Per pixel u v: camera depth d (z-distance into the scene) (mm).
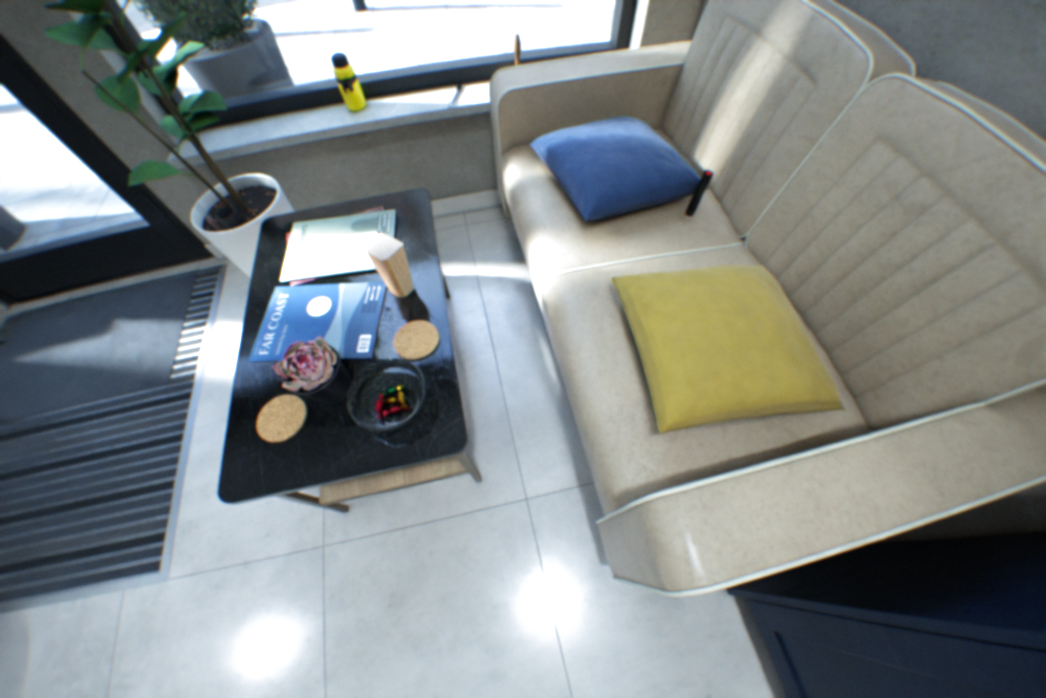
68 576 934
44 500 1027
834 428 668
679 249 879
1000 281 465
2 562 945
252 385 719
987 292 478
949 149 495
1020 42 483
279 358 742
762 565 424
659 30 1131
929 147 515
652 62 971
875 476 461
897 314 589
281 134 1100
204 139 1107
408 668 850
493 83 990
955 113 484
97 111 952
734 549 432
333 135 1129
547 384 1189
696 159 998
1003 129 459
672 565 445
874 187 592
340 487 882
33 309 1384
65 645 860
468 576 940
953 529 730
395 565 953
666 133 1092
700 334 621
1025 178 429
